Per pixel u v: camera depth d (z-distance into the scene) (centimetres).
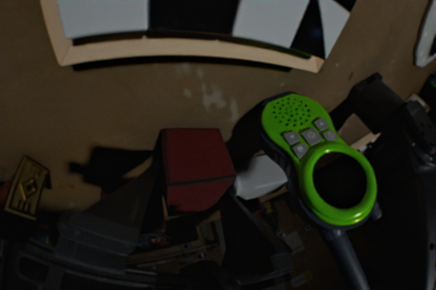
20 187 5.6
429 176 8.1
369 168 7.8
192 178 9.7
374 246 153.9
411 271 5.5
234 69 9.7
